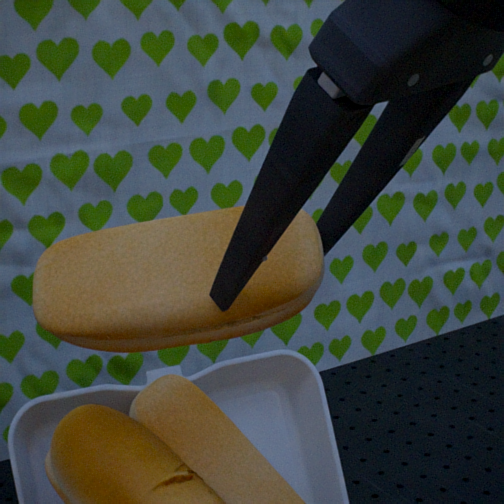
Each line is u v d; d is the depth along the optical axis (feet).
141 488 1.597
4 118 2.433
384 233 3.186
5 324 2.571
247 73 2.773
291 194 1.309
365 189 1.569
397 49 1.149
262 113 2.832
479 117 3.290
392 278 3.252
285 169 1.298
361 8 1.170
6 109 2.430
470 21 1.176
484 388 3.023
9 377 2.613
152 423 1.820
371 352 3.284
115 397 1.946
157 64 2.621
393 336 3.320
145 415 1.826
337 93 1.197
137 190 2.683
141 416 1.825
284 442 2.099
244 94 2.785
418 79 1.225
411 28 1.155
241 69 2.760
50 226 2.573
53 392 2.695
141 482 1.603
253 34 2.752
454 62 1.273
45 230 2.568
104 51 2.531
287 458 2.092
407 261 3.269
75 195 2.590
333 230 1.634
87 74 2.523
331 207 1.625
